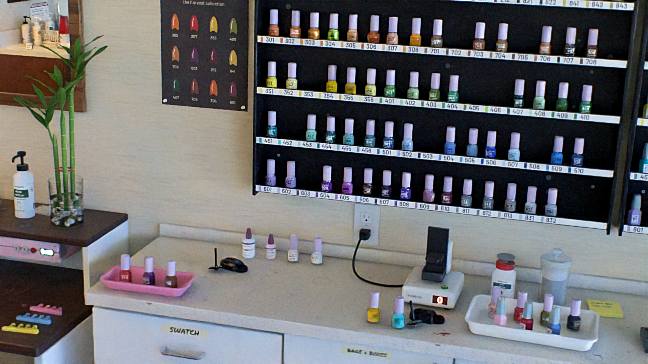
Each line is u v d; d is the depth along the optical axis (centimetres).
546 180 234.2
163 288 222.6
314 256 246.8
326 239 254.5
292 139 241.5
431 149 239.8
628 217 228.5
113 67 257.4
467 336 208.8
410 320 216.0
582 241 236.5
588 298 232.1
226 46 247.1
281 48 243.0
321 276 240.2
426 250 228.6
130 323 227.8
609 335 211.8
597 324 208.9
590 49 219.4
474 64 231.3
